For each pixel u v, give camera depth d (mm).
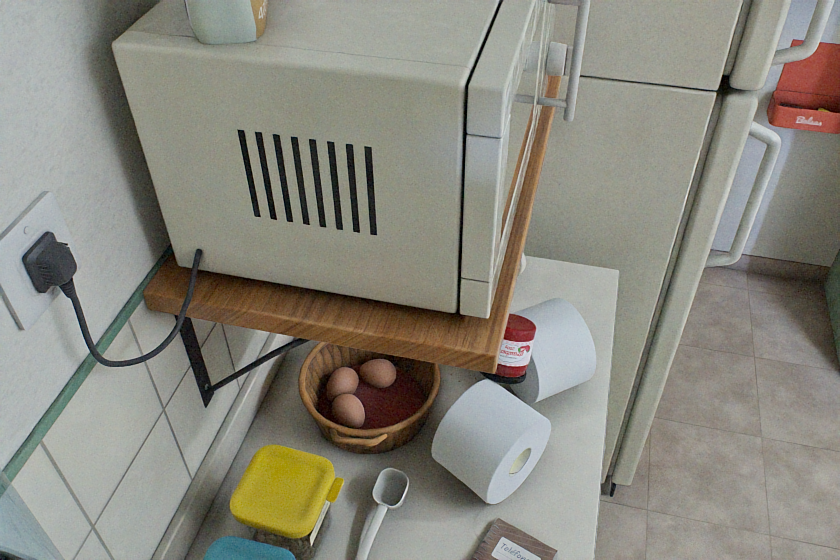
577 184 1347
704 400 2213
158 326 821
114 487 785
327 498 899
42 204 605
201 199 707
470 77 583
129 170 730
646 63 1167
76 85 634
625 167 1299
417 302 728
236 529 981
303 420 1106
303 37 615
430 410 1117
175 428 897
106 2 654
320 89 593
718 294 2532
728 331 2410
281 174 661
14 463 623
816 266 2526
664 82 1180
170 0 672
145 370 809
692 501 1975
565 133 1284
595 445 1069
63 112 624
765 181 1285
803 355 2333
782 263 2552
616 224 1384
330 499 898
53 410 663
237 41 608
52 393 668
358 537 972
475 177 613
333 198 665
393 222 667
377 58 587
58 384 675
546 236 1443
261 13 608
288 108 613
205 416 973
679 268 1417
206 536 974
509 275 786
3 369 603
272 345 1135
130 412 793
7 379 609
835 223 2411
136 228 758
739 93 1177
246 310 754
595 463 1048
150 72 622
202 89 621
